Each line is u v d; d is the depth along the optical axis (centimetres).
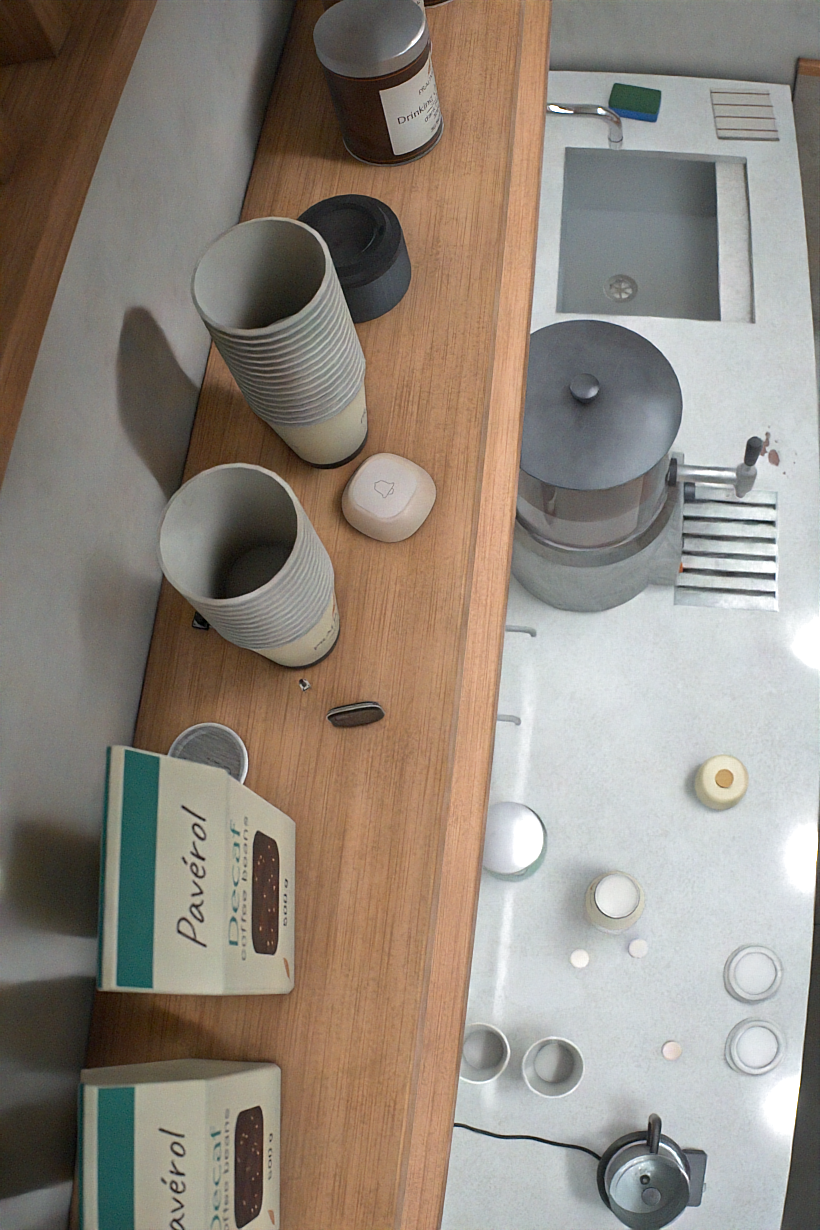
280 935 67.4
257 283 69.1
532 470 131.0
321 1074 68.2
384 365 83.9
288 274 68.9
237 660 77.9
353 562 79.1
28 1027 62.7
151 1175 49.0
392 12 80.1
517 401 115.2
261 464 82.6
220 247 65.2
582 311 208.6
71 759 68.1
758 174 191.8
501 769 163.9
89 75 61.1
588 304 208.9
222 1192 54.2
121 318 70.7
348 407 73.7
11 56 61.9
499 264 87.2
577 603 164.0
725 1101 144.3
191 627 79.2
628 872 156.6
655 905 154.6
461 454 80.7
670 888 155.1
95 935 72.3
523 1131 146.8
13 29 59.5
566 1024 150.9
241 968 58.4
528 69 130.3
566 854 158.7
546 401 132.7
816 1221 213.5
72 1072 68.6
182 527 64.4
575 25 195.4
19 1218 60.2
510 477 112.6
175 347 80.2
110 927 49.8
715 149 194.8
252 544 70.3
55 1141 65.8
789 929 150.8
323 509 80.7
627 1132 144.8
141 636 78.1
